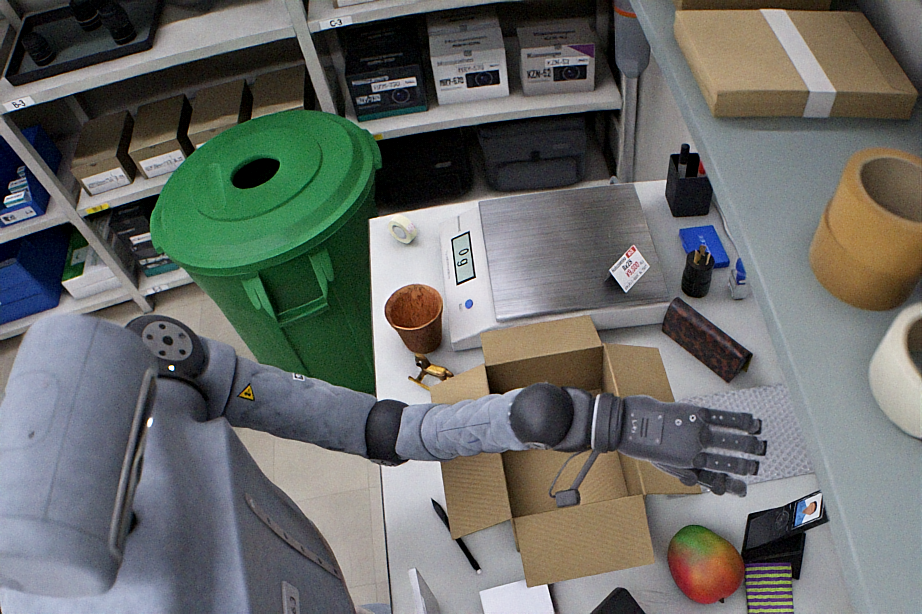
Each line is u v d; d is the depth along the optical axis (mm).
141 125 1691
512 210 1154
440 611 1023
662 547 1045
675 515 1059
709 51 591
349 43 1680
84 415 431
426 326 1060
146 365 486
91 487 431
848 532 476
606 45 1949
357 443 892
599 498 1060
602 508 934
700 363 1136
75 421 425
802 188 572
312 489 2020
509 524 1059
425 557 1046
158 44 1410
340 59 1846
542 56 1675
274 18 1416
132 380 470
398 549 1051
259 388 792
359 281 1676
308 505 2006
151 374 493
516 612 983
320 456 2050
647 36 673
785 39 600
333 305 1669
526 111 1790
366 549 1963
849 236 477
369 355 1910
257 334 1710
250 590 672
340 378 1947
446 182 2099
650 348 1030
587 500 1059
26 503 397
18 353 435
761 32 604
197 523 629
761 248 550
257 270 1420
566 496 771
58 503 409
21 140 1490
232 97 1705
